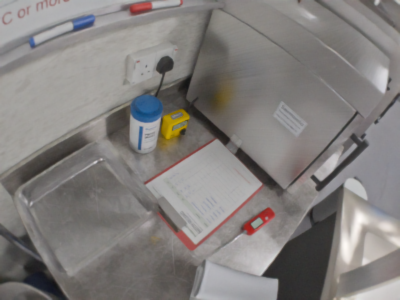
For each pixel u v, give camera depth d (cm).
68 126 59.7
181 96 92.2
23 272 84.2
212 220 66.7
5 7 23.8
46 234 50.6
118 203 62.5
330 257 70.4
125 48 57.0
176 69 80.8
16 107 41.3
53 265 41.9
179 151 78.1
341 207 81.3
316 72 52.0
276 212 73.9
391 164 266.7
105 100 65.1
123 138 75.2
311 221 181.4
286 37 52.8
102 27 38.3
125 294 48.8
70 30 36.3
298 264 96.6
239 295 50.9
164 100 85.3
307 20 53.7
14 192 52.8
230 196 72.7
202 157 78.5
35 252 60.2
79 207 58.2
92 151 64.0
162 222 63.0
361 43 62.3
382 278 44.1
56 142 57.5
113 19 41.7
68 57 45.2
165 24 61.1
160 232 61.2
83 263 44.9
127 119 76.3
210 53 71.3
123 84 66.4
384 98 83.4
